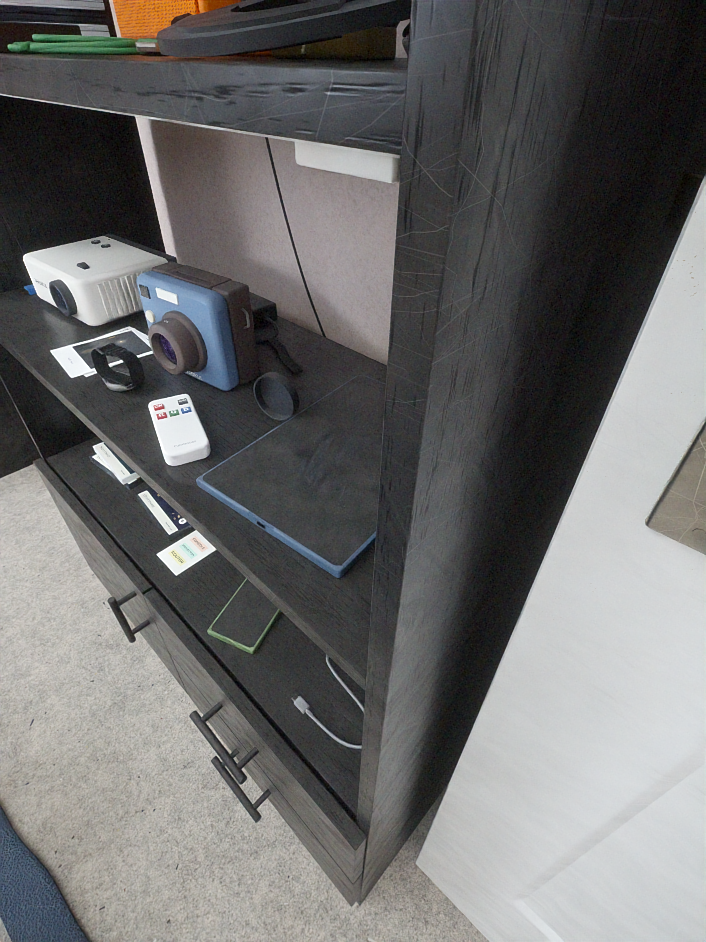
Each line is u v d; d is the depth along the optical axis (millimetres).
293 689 625
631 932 444
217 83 165
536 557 458
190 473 459
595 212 188
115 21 772
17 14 524
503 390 204
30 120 723
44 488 1520
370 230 611
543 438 284
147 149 876
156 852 832
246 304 532
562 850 453
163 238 984
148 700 1027
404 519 199
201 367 555
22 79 266
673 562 239
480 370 179
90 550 983
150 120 829
